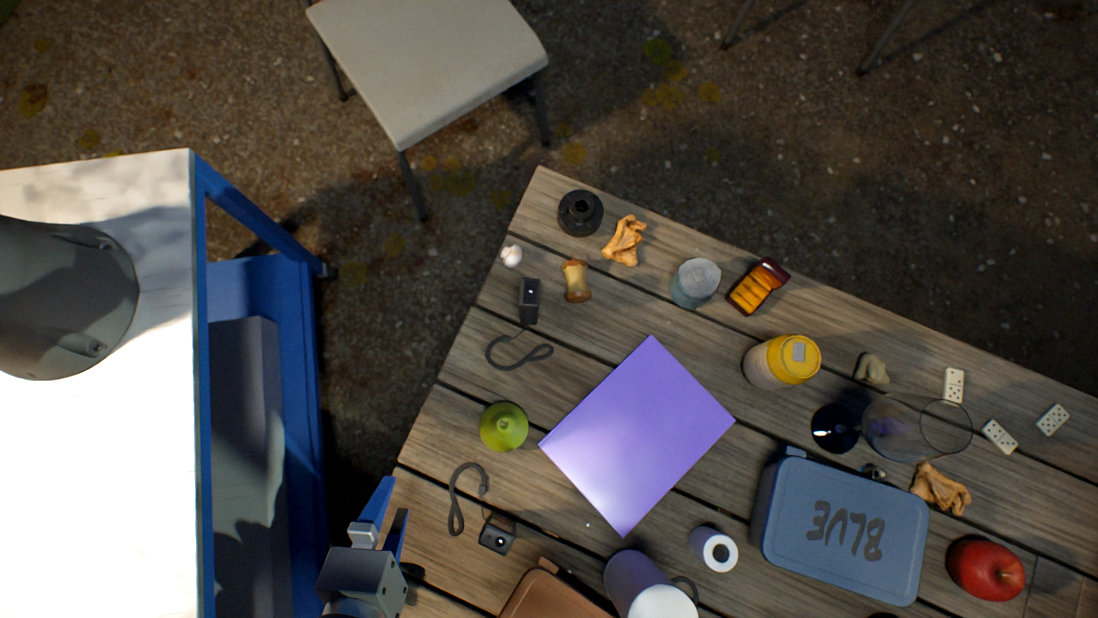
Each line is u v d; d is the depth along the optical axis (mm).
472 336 852
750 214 1707
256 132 1730
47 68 1762
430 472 809
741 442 827
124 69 1766
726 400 840
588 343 854
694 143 1753
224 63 1778
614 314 864
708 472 817
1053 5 1889
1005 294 1670
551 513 801
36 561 800
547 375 842
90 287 813
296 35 1805
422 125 1276
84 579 796
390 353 1595
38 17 1799
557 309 864
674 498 808
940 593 789
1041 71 1834
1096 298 1673
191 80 1763
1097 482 829
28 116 1726
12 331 742
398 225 1676
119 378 856
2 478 822
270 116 1743
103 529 810
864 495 739
